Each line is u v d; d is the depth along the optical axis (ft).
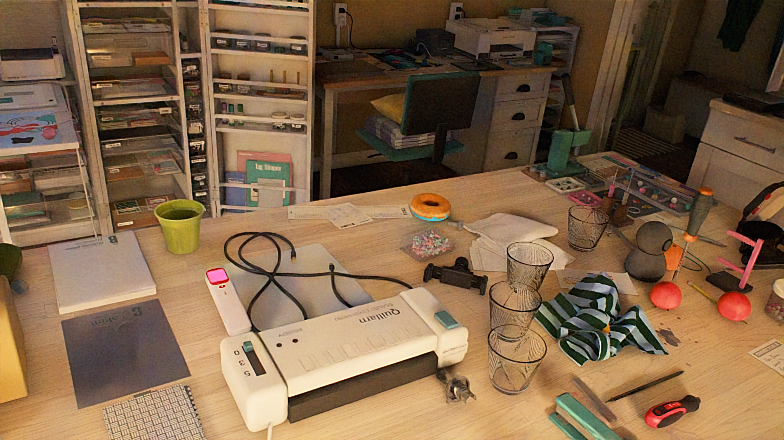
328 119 9.976
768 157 8.061
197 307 3.522
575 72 13.273
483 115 11.895
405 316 3.211
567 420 2.894
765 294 4.140
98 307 3.450
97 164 8.619
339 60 10.836
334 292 3.723
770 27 15.049
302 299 3.671
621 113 13.856
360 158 13.030
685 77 16.182
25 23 8.954
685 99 16.047
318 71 9.955
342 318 3.153
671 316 3.822
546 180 5.550
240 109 9.234
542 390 3.142
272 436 2.742
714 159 8.719
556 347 3.460
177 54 8.497
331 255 4.139
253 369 2.753
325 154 10.246
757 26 15.310
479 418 2.937
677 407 2.977
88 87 8.119
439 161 9.979
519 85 11.708
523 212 4.956
